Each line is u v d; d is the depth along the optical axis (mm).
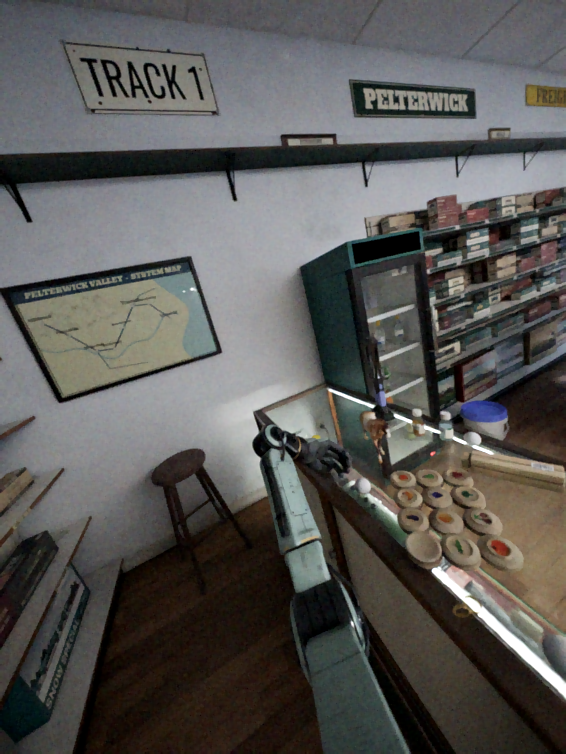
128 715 1068
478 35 2046
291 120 1748
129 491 1691
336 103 1854
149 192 1492
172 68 1445
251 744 915
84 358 1480
